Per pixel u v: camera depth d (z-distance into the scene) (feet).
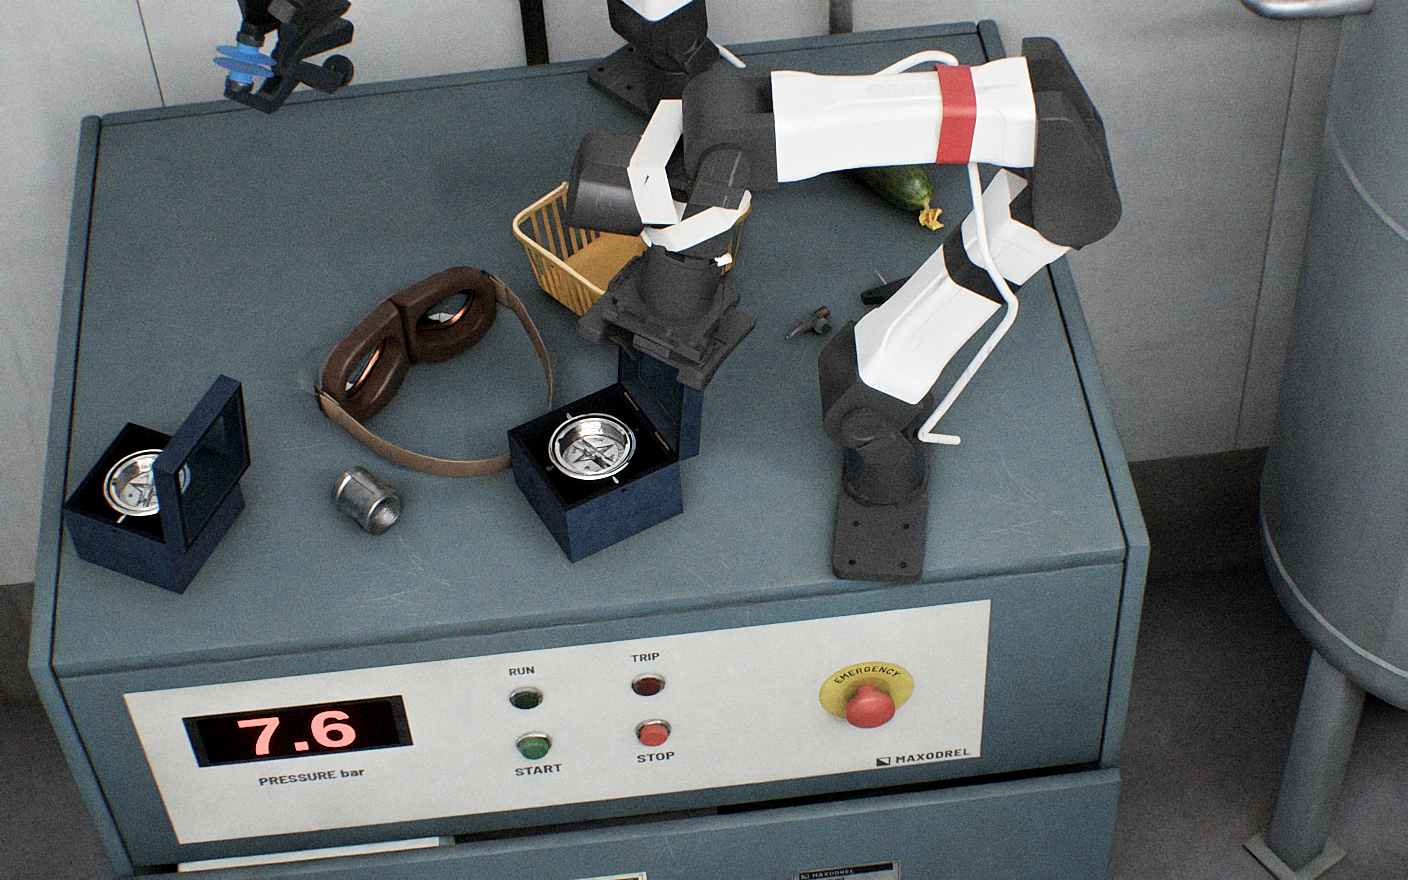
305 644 6.413
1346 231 7.425
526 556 6.549
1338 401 7.811
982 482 6.649
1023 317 7.053
